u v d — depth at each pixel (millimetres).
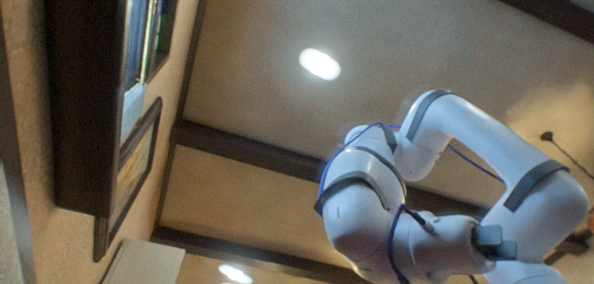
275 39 2038
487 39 2051
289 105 2312
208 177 2699
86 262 1242
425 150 546
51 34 578
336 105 2315
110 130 697
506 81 2219
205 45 2056
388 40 2049
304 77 2189
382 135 564
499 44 2070
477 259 309
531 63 2146
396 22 1985
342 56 2106
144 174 1720
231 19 1966
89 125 689
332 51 2086
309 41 2048
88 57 603
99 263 1440
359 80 2205
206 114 2349
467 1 1918
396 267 345
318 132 2448
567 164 2653
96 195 808
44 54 593
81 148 724
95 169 759
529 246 408
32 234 755
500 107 2337
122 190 1392
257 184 2750
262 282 3601
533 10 1826
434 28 2008
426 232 333
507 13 1960
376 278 387
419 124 533
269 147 2476
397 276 361
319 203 446
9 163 555
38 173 699
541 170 393
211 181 2725
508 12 1957
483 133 448
